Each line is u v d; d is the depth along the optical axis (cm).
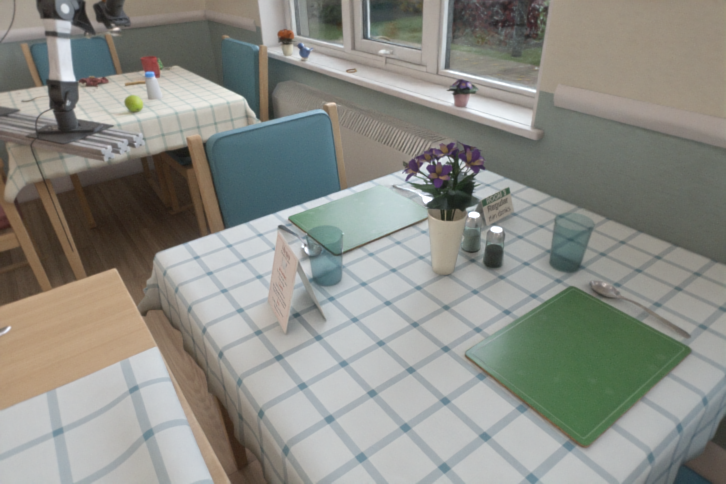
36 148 175.4
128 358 78.8
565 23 127.3
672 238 123.4
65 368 78.7
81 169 186.4
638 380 71.5
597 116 128.7
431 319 85.3
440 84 191.4
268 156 133.1
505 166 159.5
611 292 89.7
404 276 96.5
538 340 79.2
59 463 63.2
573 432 64.4
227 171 128.0
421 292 91.9
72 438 66.6
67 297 94.8
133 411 67.5
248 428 78.1
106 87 237.1
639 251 101.4
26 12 266.8
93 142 157.5
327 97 225.6
